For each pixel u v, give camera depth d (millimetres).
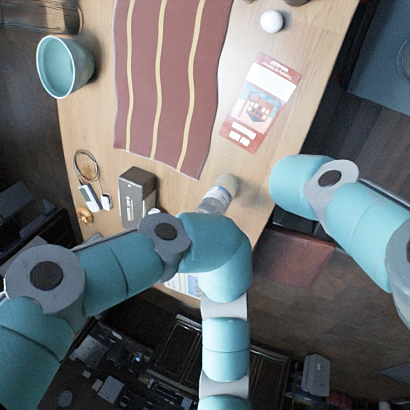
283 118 474
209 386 82
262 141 522
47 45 469
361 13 855
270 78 434
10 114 2278
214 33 416
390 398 2873
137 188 644
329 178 69
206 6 387
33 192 3085
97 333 4128
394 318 1861
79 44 483
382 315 1897
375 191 53
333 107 1168
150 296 3360
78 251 61
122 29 468
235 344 87
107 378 3738
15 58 1764
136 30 461
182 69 487
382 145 1159
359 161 1271
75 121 696
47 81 526
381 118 1083
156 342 3006
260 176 574
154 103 560
